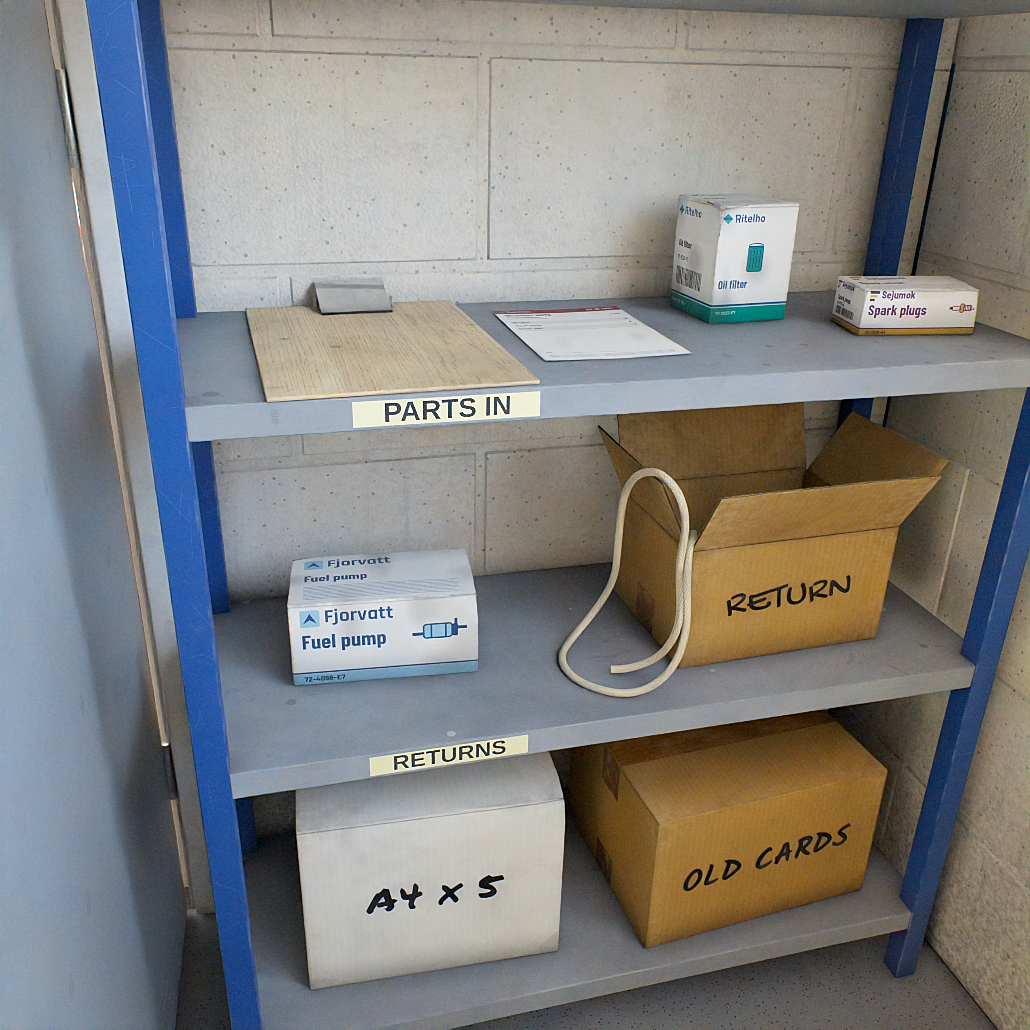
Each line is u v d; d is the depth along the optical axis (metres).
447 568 1.080
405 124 1.036
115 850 0.940
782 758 1.227
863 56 1.137
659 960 1.183
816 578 1.087
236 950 0.991
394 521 1.222
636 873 1.196
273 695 1.021
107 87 0.654
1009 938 1.204
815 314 1.107
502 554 1.282
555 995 1.148
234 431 0.774
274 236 1.048
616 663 1.091
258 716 0.987
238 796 0.917
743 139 1.137
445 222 1.088
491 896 1.130
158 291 0.715
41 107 0.865
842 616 1.122
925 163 1.210
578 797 1.366
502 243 1.114
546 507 1.270
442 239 1.095
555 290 1.154
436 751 0.955
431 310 1.065
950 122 1.181
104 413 1.046
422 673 1.058
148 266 0.706
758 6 0.981
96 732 0.896
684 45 1.080
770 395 0.888
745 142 1.139
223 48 0.966
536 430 1.222
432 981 1.149
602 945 1.202
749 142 1.141
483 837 1.091
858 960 1.333
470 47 1.024
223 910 0.966
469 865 1.104
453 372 0.845
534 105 1.062
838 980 1.303
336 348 0.910
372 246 1.079
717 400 0.876
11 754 0.645
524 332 0.994
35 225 0.812
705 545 1.017
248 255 1.049
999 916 1.218
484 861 1.107
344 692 1.029
